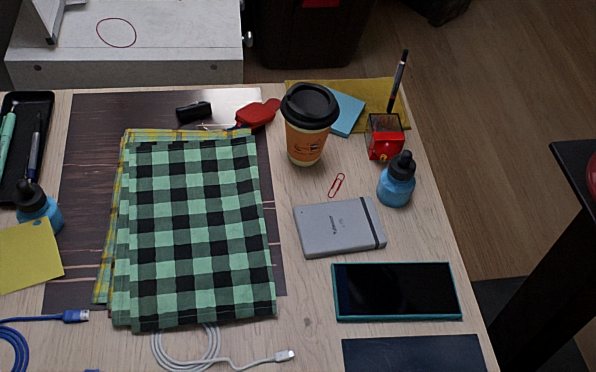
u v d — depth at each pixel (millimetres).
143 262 734
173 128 899
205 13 1074
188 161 838
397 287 747
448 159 1898
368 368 688
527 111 2063
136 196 795
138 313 696
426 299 739
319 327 718
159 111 919
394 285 748
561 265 1076
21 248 732
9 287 718
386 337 713
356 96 971
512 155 1929
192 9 1078
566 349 1507
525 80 2165
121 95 935
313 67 2106
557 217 1784
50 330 692
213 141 865
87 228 779
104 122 897
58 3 1010
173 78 1022
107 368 669
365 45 2224
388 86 989
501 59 2230
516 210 1790
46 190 814
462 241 1706
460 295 759
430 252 796
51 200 756
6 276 722
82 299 717
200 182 817
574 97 2126
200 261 740
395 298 737
